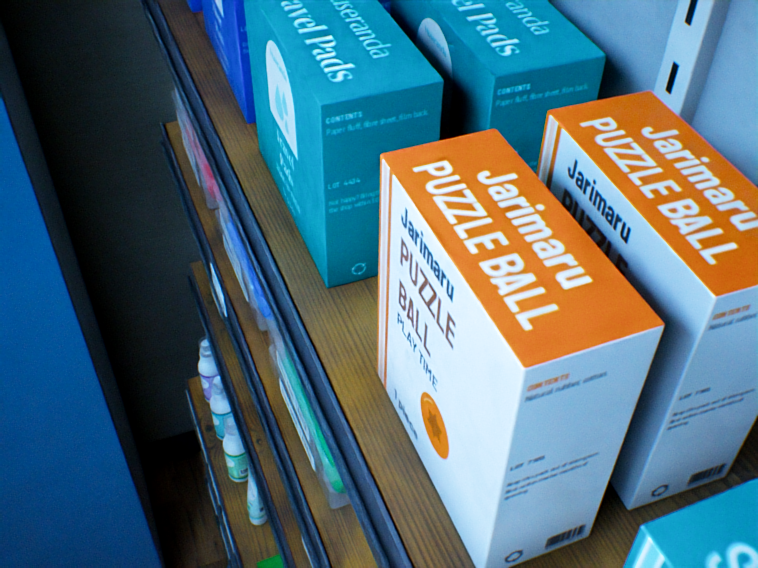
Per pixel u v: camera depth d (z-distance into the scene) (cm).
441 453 48.1
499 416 38.3
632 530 49.3
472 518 45.7
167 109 181.1
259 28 62.9
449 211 41.7
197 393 166.6
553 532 46.5
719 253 39.8
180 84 89.0
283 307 63.9
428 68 55.4
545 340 35.7
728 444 48.8
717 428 46.9
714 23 52.9
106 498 185.2
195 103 82.6
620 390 38.8
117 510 189.5
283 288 62.7
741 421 47.4
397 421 54.6
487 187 43.1
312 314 61.3
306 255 65.8
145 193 192.9
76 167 181.9
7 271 137.1
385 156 44.9
